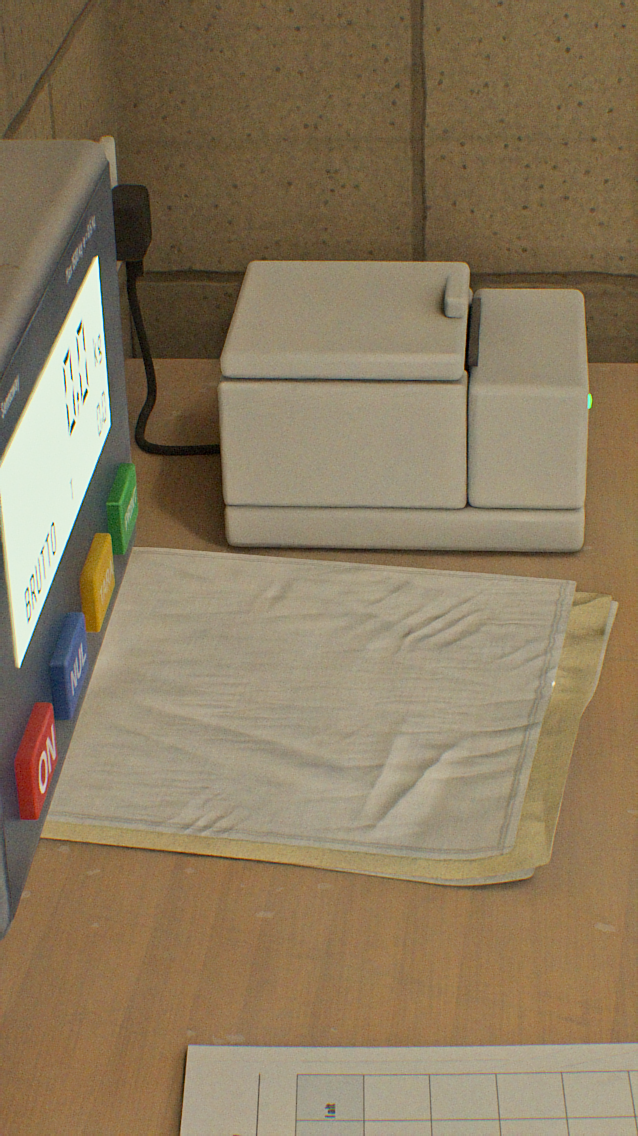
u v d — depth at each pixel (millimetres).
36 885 1006
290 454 1236
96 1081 893
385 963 952
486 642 1173
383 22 1430
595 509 1306
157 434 1409
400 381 1216
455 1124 865
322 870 1010
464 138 1463
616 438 1387
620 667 1154
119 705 1129
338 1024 919
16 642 677
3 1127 872
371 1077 889
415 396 1212
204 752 1090
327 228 1501
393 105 1456
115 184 1405
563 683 1137
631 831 1030
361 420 1222
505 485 1234
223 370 1218
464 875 998
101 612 788
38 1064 903
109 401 829
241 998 935
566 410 1209
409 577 1235
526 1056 897
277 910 986
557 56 1432
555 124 1453
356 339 1224
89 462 789
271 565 1251
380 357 1206
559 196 1477
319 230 1502
